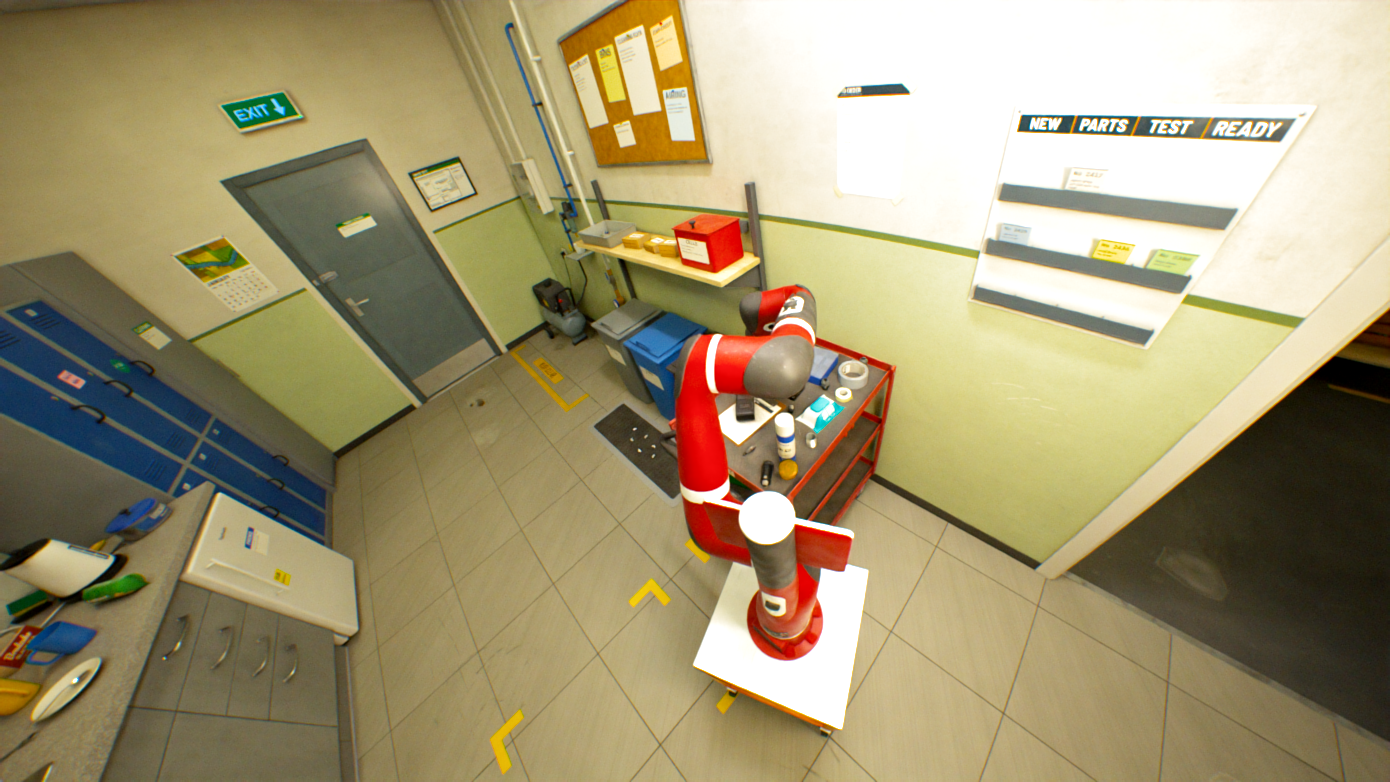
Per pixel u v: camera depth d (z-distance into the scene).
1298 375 0.579
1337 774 0.790
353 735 1.279
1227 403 0.683
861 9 0.768
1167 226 0.619
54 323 1.241
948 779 0.994
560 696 1.341
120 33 1.356
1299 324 0.550
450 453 2.564
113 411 1.279
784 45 0.937
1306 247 0.503
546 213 2.899
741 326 1.920
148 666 0.829
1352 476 1.347
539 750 1.207
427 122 2.422
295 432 2.374
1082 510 1.102
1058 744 0.995
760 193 1.327
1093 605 1.255
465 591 1.735
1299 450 1.489
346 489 2.441
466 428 2.757
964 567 1.473
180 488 1.362
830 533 0.533
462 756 1.209
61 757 0.614
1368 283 0.466
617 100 1.516
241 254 1.955
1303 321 0.543
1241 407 0.668
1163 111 0.540
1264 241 0.536
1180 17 0.471
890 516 1.719
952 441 1.360
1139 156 0.595
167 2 1.419
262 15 1.660
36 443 0.991
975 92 0.723
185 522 1.171
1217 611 1.137
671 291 2.209
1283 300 0.554
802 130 1.064
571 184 2.289
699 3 1.016
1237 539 1.289
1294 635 1.029
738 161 1.303
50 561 0.896
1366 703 0.868
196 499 1.268
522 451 2.462
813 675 0.809
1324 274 0.502
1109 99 0.584
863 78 0.861
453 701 1.357
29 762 0.611
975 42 0.670
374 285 2.581
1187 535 1.349
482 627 1.587
